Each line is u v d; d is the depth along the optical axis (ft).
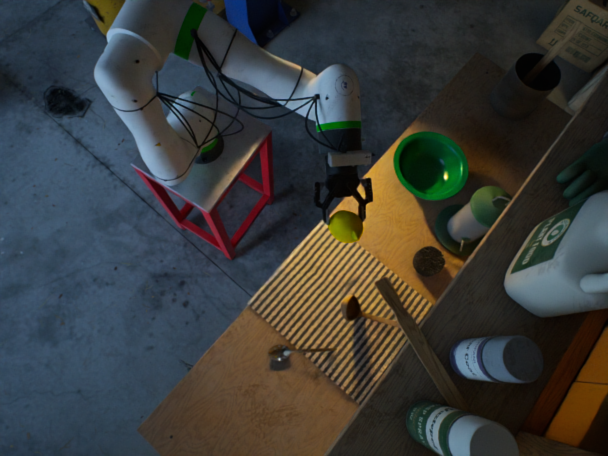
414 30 8.710
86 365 6.274
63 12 8.375
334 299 3.963
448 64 8.470
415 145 4.387
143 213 7.097
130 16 2.733
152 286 6.708
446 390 2.197
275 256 6.977
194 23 2.900
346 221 3.019
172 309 6.608
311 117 3.368
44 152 7.364
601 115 2.842
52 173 7.244
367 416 2.151
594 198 2.030
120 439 5.981
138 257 6.848
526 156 4.603
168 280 6.752
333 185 3.071
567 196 2.544
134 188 7.235
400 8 8.884
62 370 6.234
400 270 4.105
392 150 4.537
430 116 4.705
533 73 4.539
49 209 7.031
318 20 8.659
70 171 7.274
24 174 7.210
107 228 6.978
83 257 6.799
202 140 4.152
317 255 4.095
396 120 7.971
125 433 6.009
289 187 7.399
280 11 8.317
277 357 3.764
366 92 8.142
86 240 6.893
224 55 3.019
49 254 6.786
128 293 6.652
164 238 6.975
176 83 7.975
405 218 4.286
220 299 6.699
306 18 8.659
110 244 6.893
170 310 6.601
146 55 2.774
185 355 6.396
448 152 4.356
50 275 6.677
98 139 7.503
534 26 8.922
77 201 7.104
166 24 2.851
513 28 8.872
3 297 6.529
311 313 3.909
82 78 7.899
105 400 6.134
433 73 8.377
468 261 2.459
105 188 7.207
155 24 2.787
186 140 4.018
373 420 2.146
